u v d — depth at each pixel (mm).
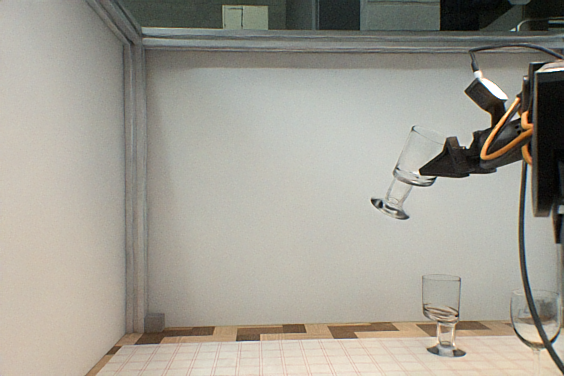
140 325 1051
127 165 1049
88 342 819
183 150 1097
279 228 1110
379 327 1081
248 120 1106
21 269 590
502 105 659
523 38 1114
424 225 1131
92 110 847
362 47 1083
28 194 609
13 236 571
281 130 1111
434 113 1133
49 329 668
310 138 1115
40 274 640
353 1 1301
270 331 1053
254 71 1107
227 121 1103
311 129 1115
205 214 1099
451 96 1136
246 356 885
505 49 1116
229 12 1837
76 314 766
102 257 893
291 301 1111
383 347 934
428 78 1132
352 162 1121
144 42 1052
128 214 1049
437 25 1245
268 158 1109
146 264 1078
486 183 1140
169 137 1095
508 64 1144
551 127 356
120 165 1015
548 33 1109
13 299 571
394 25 1237
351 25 1301
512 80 1145
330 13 1297
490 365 836
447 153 677
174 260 1095
